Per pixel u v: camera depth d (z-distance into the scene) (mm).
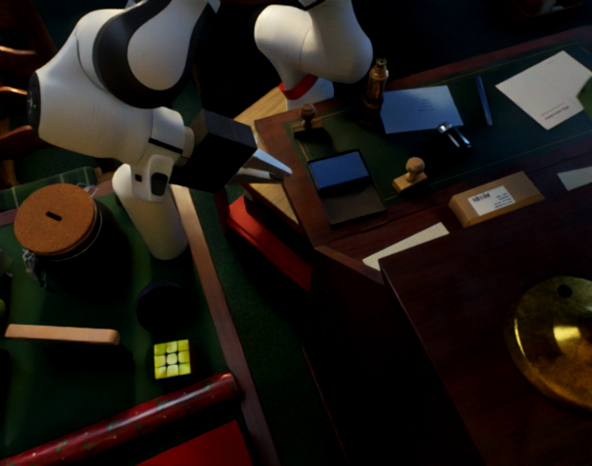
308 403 1410
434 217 841
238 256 1651
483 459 398
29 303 837
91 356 790
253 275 1615
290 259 1479
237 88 1876
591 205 521
